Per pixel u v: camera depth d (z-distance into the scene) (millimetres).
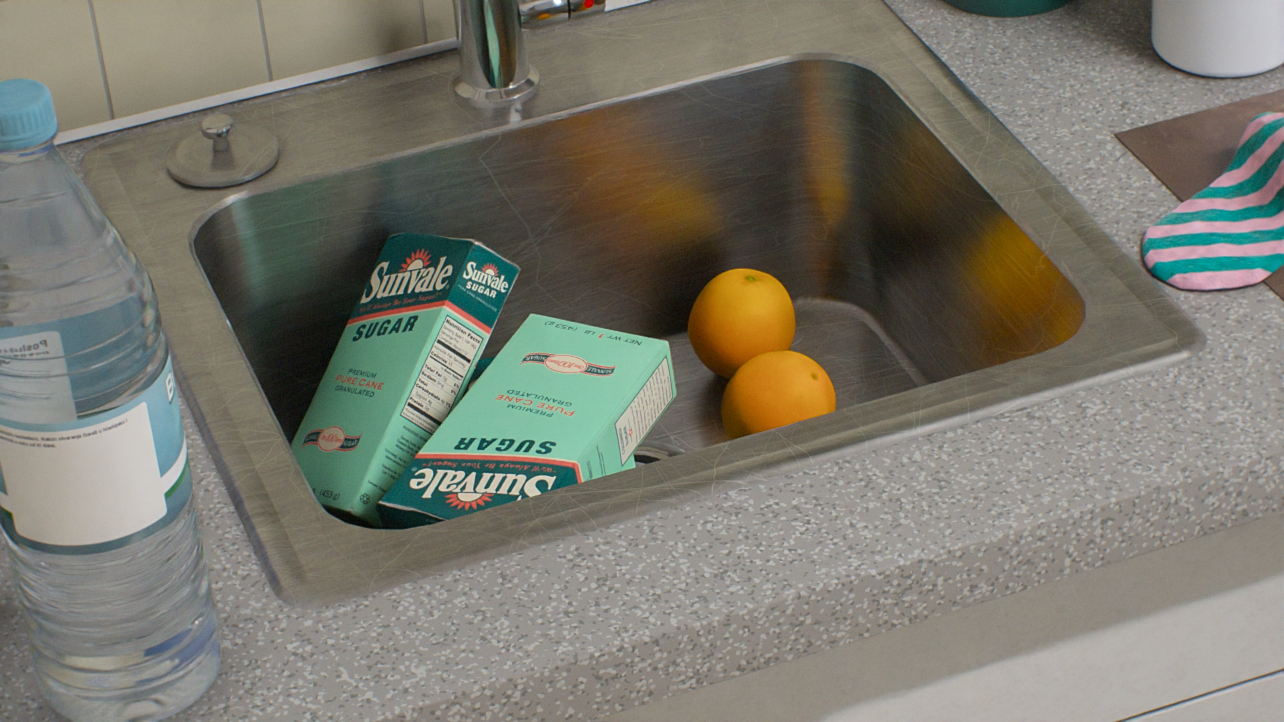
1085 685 1680
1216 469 1576
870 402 1640
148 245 1817
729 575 1535
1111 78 1899
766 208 1989
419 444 1813
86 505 1395
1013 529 1549
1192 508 1583
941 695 1646
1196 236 1734
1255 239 1728
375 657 1503
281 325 1906
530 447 1712
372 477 1795
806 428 1625
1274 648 1717
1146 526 1578
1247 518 1601
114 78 1917
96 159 1899
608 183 1941
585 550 1559
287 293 1898
